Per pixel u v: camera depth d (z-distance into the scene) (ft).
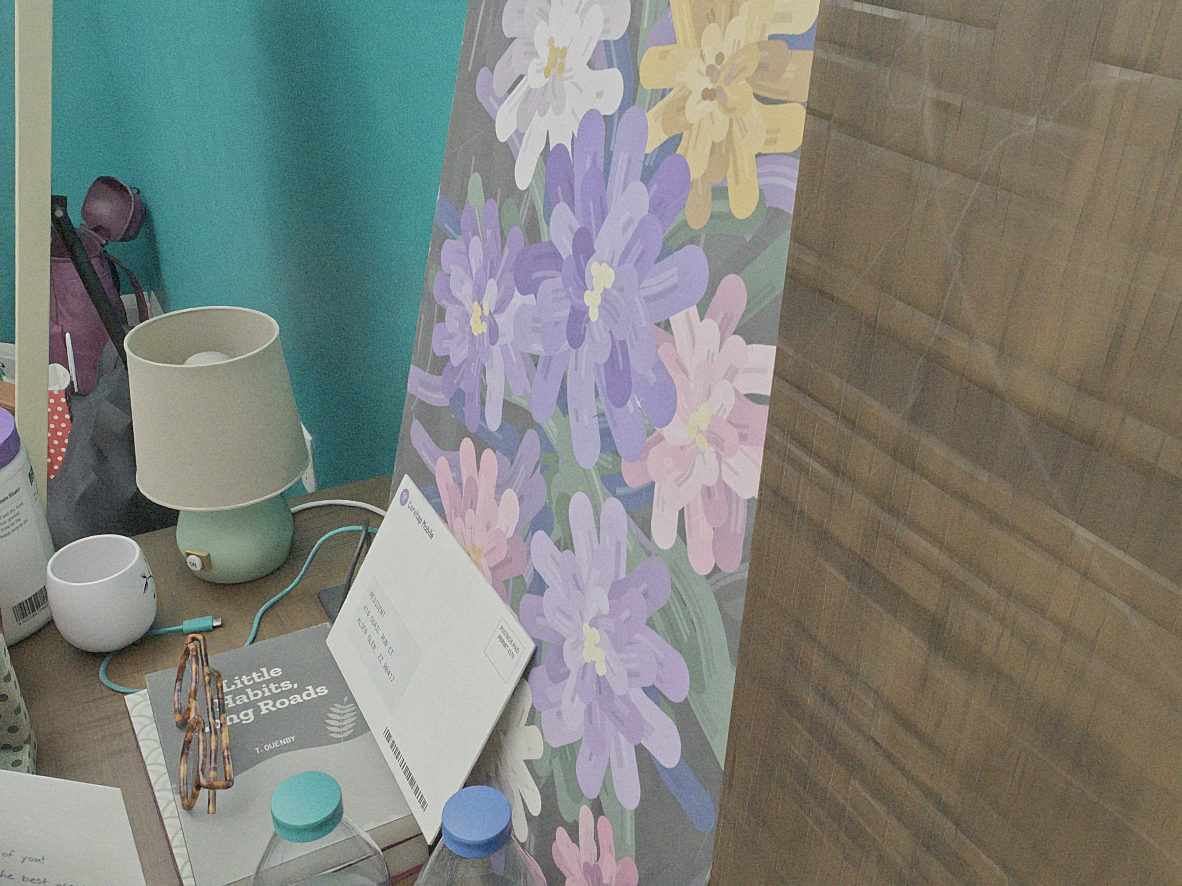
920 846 0.279
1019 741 0.240
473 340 2.111
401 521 2.381
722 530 1.471
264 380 2.718
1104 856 0.226
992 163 0.211
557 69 1.805
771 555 0.310
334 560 3.093
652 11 1.571
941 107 0.219
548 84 1.832
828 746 0.306
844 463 0.271
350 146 3.428
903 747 0.276
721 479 1.469
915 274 0.235
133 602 2.636
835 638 0.292
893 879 0.293
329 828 1.516
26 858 1.745
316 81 3.598
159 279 8.927
